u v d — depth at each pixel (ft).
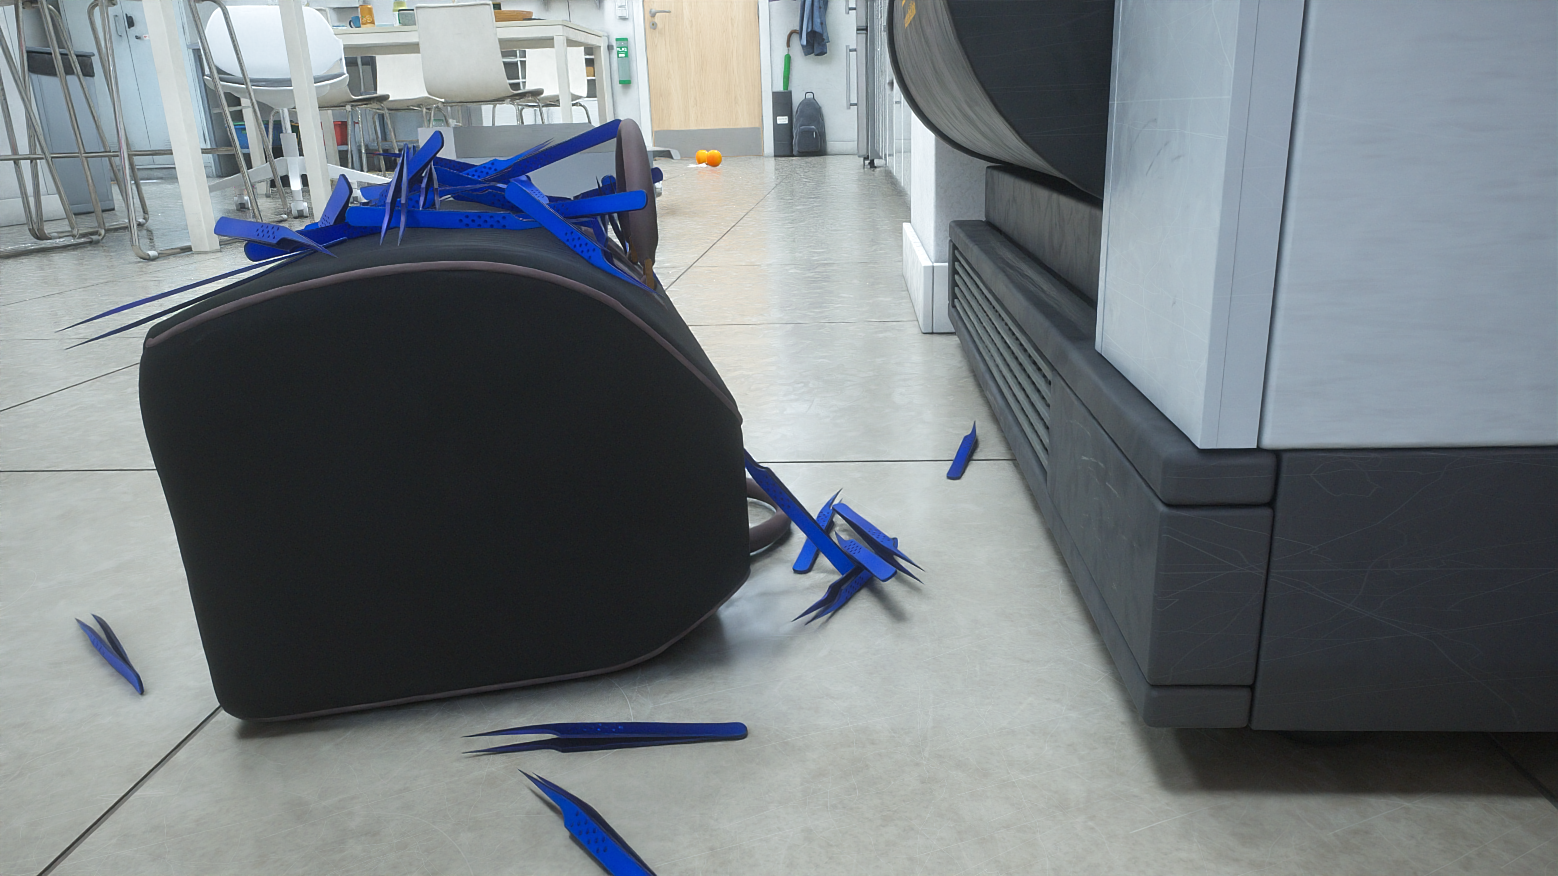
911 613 1.925
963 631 1.852
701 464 1.631
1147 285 1.449
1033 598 1.968
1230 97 1.118
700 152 21.126
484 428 1.503
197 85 23.779
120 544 2.388
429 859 1.320
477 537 1.543
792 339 4.338
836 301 5.192
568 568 1.599
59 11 24.985
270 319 1.425
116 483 2.815
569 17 24.272
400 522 1.510
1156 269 1.405
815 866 1.284
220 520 1.468
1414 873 1.238
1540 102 1.100
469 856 1.323
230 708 1.574
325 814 1.414
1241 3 1.089
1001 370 2.720
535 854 1.322
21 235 10.606
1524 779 1.400
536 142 9.551
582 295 1.529
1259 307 1.182
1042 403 2.171
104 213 13.436
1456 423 1.208
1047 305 2.205
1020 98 1.667
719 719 1.606
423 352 1.469
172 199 16.038
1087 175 1.697
